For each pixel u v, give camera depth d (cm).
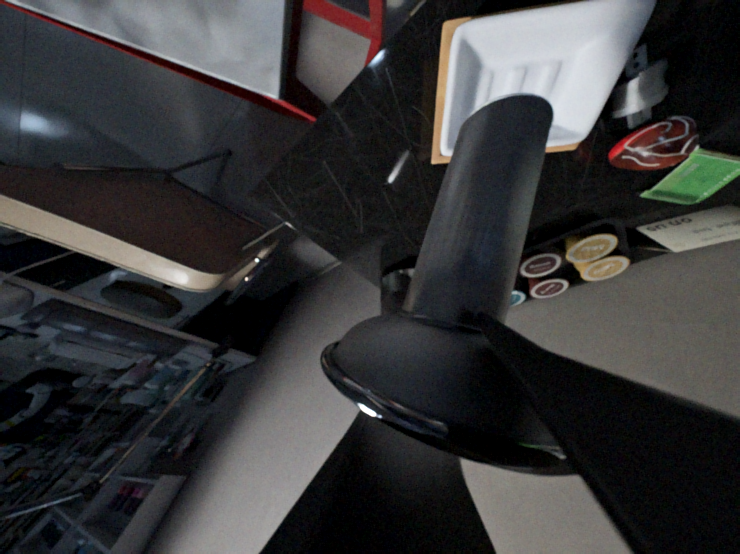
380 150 21.5
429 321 6.8
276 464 45.2
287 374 70.3
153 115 85.6
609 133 19.8
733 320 22.4
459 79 14.8
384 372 5.2
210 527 43.5
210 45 18.6
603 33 13.5
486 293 6.7
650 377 23.0
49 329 79.1
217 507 46.3
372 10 48.8
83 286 168.4
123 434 143.5
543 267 28.1
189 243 50.5
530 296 34.4
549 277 30.6
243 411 69.9
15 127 90.5
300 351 76.8
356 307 75.8
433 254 7.8
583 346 28.4
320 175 23.5
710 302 24.4
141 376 92.7
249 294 168.0
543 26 12.8
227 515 43.1
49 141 93.9
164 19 17.6
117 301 107.5
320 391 54.0
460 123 18.0
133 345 72.3
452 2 14.7
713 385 20.3
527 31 13.1
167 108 83.8
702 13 14.7
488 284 6.8
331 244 30.3
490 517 22.5
